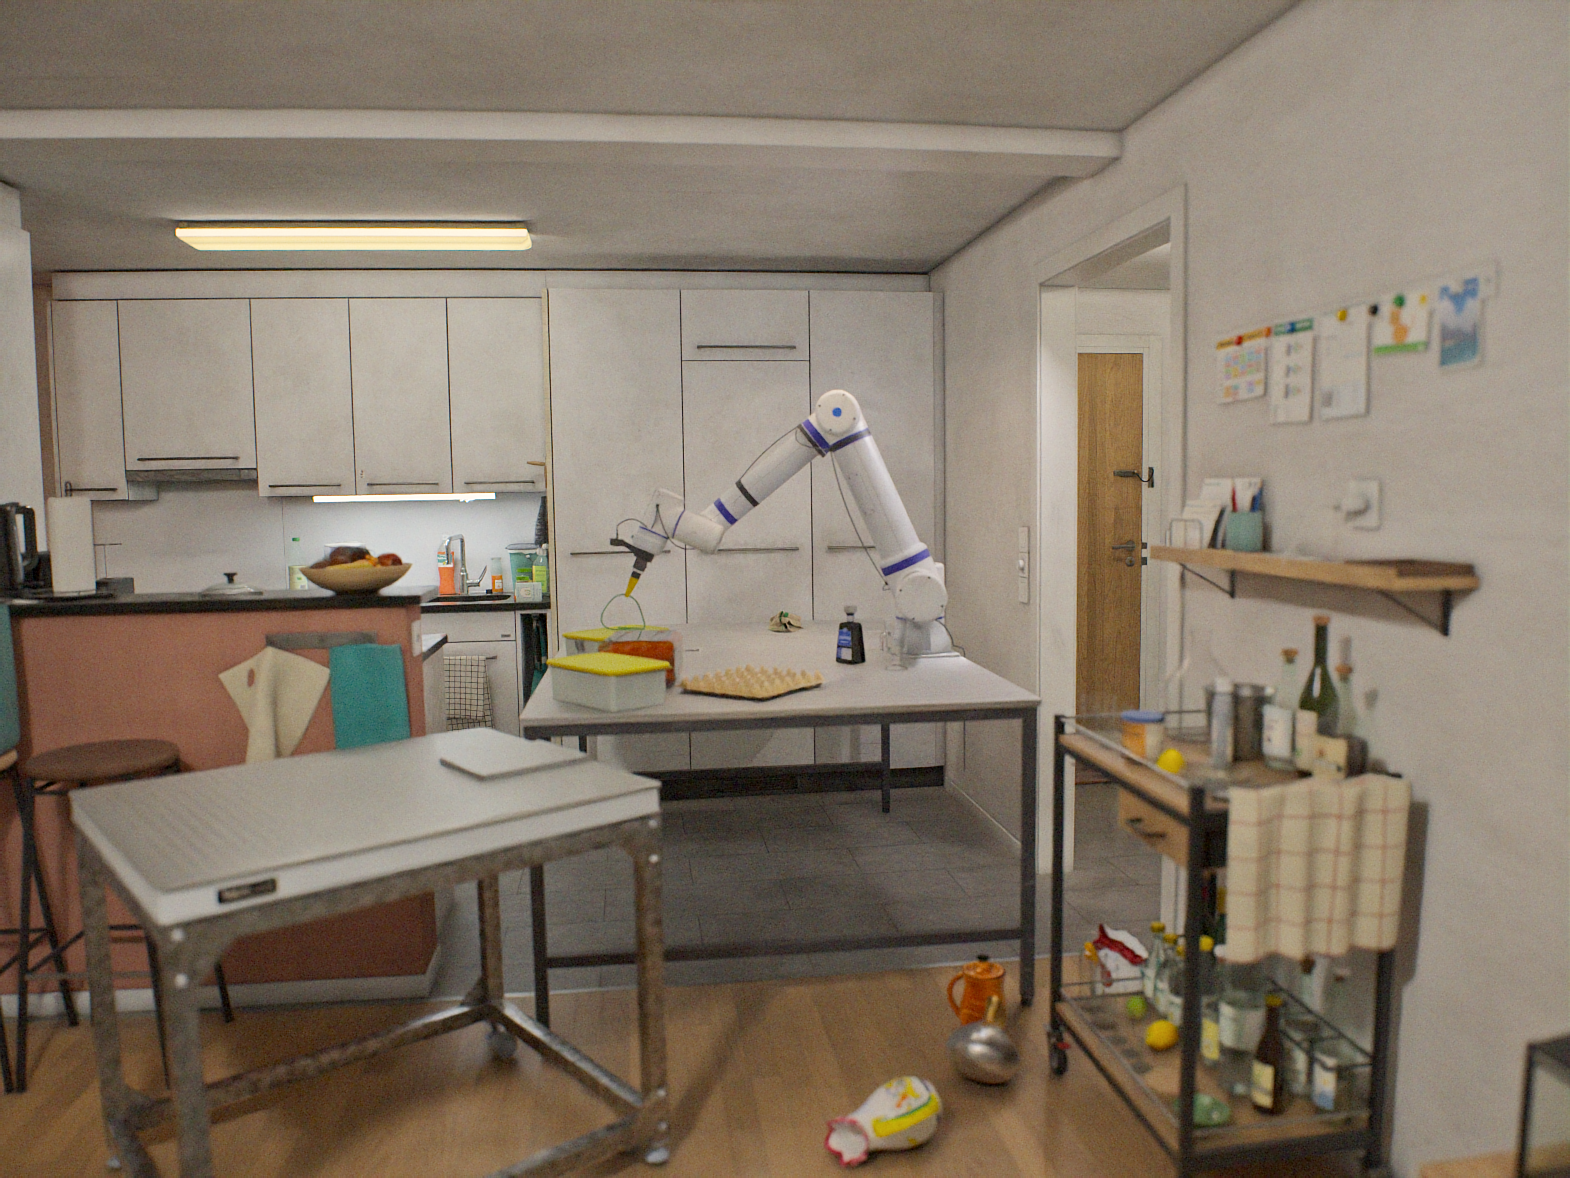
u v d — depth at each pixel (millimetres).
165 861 1752
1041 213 3774
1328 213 2214
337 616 2950
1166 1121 2096
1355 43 2101
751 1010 2969
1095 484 5726
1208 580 2619
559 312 4739
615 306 4769
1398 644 2049
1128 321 5691
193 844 1840
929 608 3435
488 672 4825
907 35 2449
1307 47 2254
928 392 4989
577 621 4860
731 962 3279
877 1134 2242
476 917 3647
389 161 3306
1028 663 4034
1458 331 1862
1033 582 3927
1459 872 1898
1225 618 2668
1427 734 1975
